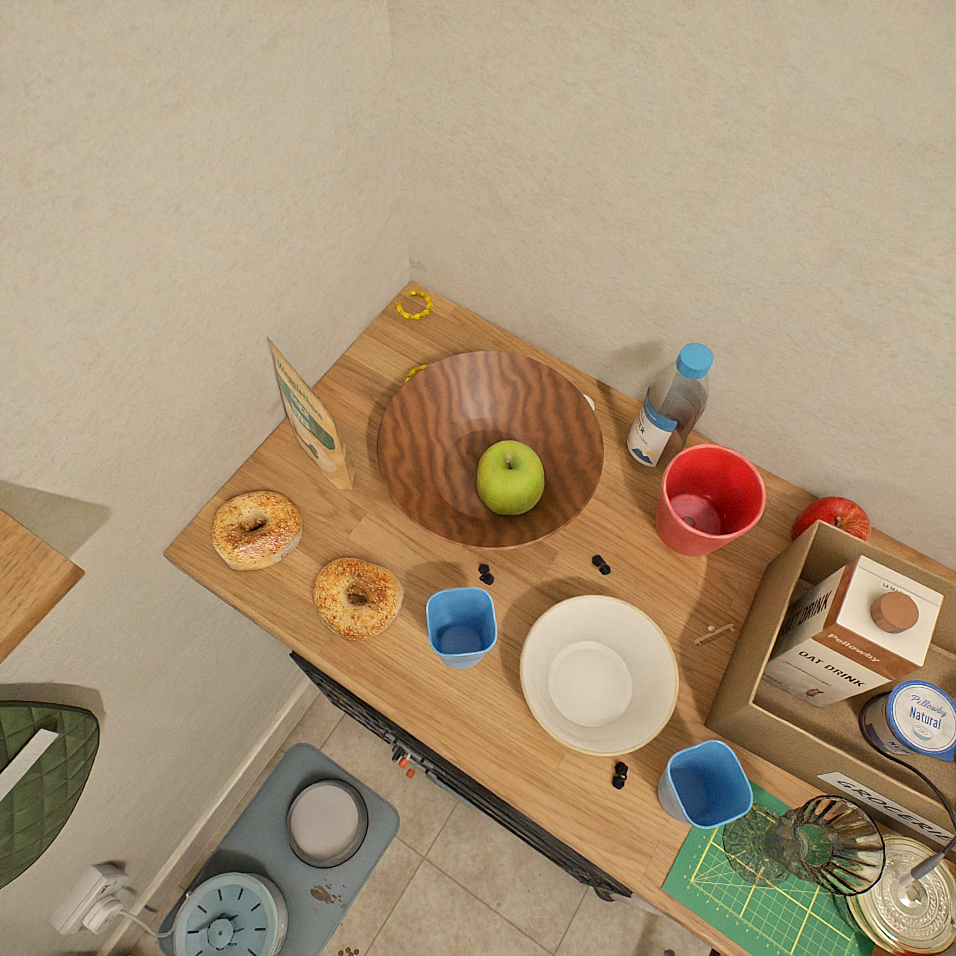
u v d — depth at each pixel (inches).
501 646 30.81
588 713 29.36
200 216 24.24
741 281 27.39
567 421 33.58
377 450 31.69
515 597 31.77
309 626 31.01
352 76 27.21
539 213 30.60
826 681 27.19
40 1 16.65
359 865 58.49
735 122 22.83
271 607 31.34
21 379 21.45
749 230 25.51
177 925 52.60
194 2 20.02
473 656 27.34
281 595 31.59
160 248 23.46
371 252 34.88
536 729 29.34
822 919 26.52
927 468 29.26
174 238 23.76
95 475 26.28
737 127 22.91
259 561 31.48
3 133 17.44
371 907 57.32
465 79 27.46
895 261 23.35
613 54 23.39
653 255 28.84
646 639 29.14
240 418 32.48
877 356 26.51
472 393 34.68
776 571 30.36
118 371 24.63
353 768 61.81
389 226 35.08
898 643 23.35
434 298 39.05
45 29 17.05
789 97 21.34
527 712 29.63
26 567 19.24
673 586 32.15
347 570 30.82
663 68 22.81
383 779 61.48
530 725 29.41
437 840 59.51
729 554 32.88
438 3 25.60
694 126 23.70
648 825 27.87
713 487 32.91
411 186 33.91
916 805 24.56
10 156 17.86
